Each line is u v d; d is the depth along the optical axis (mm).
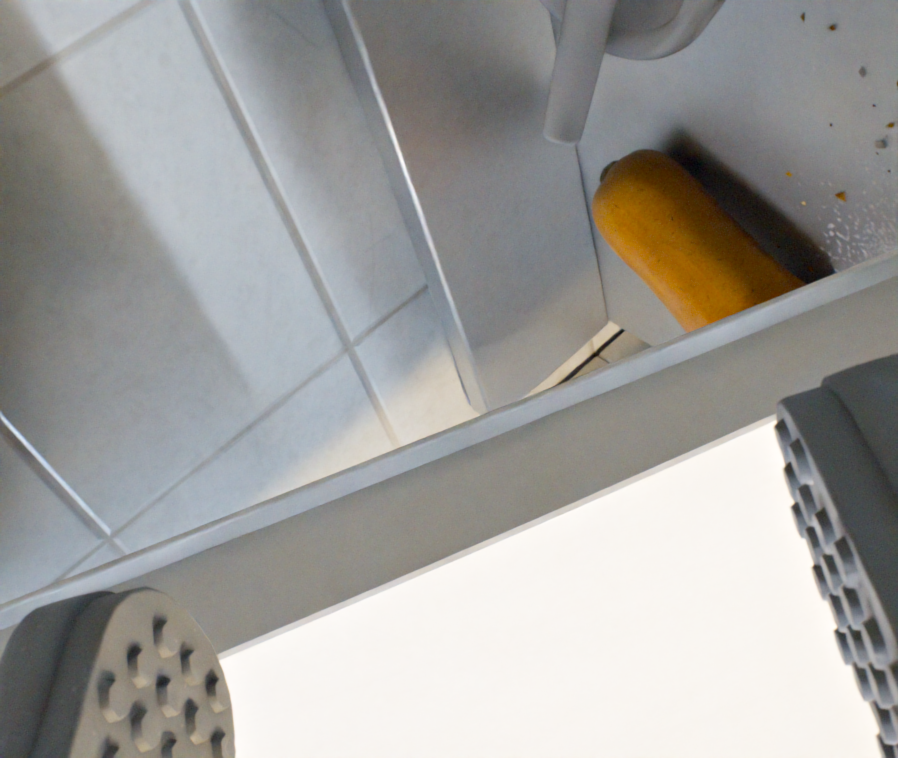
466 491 131
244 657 158
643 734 218
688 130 416
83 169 354
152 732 69
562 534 156
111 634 69
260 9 368
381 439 537
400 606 159
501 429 136
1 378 372
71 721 63
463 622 167
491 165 457
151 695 72
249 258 422
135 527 453
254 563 133
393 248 474
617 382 135
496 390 545
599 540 160
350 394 504
